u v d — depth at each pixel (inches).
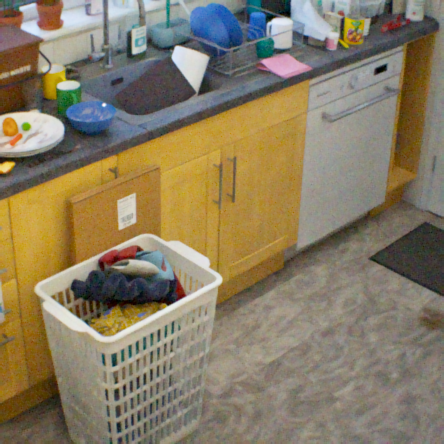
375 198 161.84
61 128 111.24
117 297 108.41
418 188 169.59
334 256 157.17
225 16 130.91
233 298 146.29
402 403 126.29
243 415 123.73
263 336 138.35
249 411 124.43
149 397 109.17
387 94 147.49
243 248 139.77
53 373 120.26
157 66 125.12
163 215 124.03
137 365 111.40
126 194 112.87
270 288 148.84
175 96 125.26
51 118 113.54
